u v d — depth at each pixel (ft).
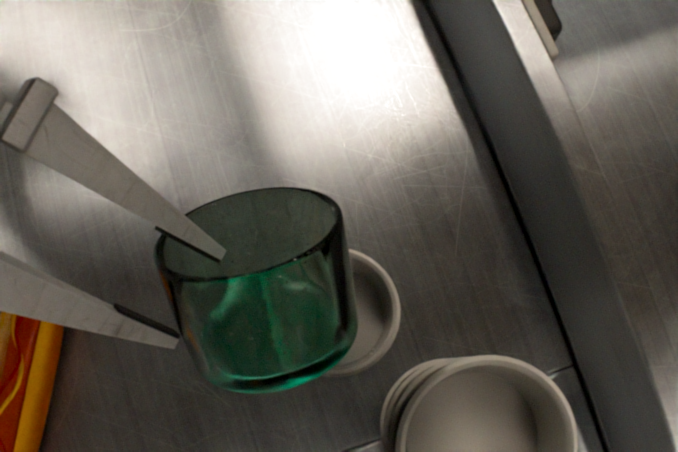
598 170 1.110
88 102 1.498
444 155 1.461
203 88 1.503
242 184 1.448
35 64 1.525
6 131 0.724
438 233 1.420
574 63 1.515
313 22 1.541
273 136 1.474
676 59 1.520
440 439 0.946
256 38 1.532
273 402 1.338
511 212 1.430
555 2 1.555
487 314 1.378
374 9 1.549
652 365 1.030
